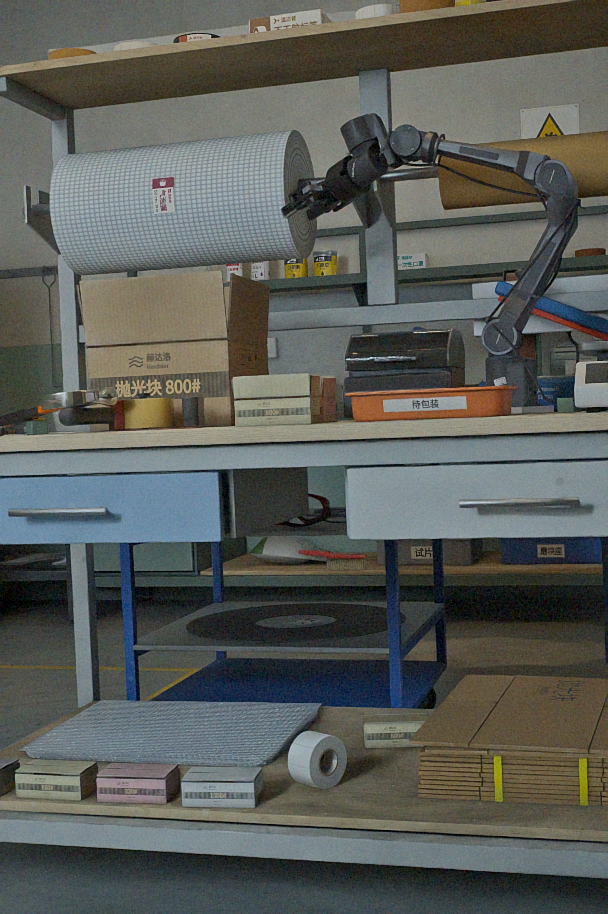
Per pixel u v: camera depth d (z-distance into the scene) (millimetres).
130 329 2145
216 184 2379
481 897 2015
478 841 1801
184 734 2351
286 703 2571
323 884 2099
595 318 2327
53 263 5627
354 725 2438
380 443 1801
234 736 2321
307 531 2678
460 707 2186
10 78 2485
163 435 1870
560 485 1735
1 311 5709
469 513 1772
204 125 5402
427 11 2222
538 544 4588
